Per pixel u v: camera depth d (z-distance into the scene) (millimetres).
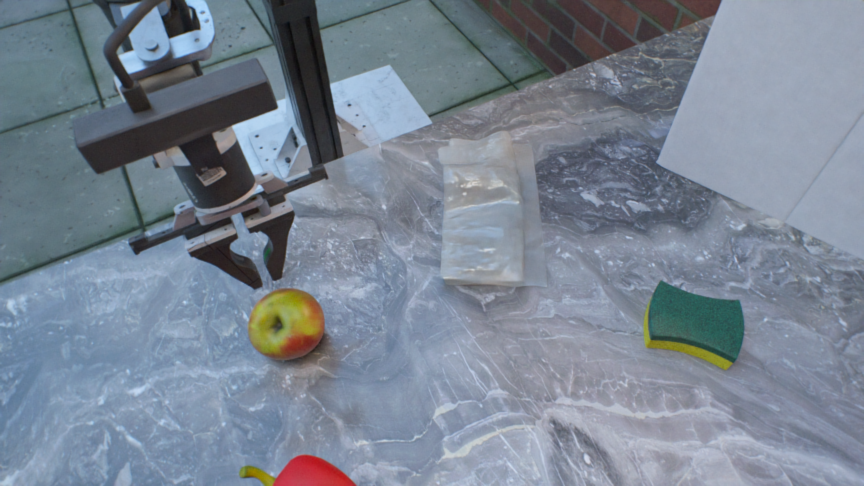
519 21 2044
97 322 659
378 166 786
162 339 644
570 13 1785
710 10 1346
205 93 391
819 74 580
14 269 1582
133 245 508
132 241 507
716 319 608
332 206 748
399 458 562
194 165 466
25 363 632
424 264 692
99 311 667
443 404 592
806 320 635
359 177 776
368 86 1246
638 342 625
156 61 423
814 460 551
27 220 1681
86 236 1641
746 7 581
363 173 780
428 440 571
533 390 598
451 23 2185
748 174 698
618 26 1626
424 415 586
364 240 715
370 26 2177
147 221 1664
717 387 594
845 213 654
